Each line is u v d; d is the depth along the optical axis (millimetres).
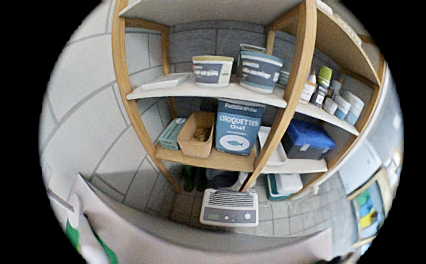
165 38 343
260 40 370
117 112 269
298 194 794
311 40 108
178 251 75
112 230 59
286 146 544
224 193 526
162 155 521
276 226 695
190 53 456
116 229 65
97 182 169
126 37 152
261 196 950
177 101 686
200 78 260
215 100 665
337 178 996
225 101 400
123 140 322
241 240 206
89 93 118
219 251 95
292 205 839
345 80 291
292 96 228
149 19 162
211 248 108
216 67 231
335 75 347
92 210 59
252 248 110
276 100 250
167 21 242
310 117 638
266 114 693
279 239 150
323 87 224
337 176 1024
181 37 380
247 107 398
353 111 215
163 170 623
